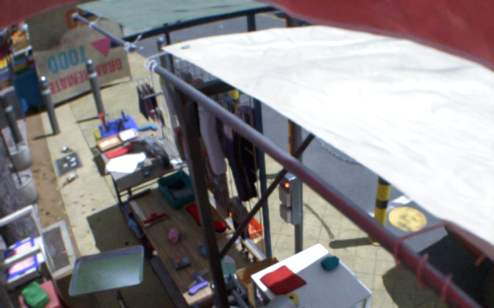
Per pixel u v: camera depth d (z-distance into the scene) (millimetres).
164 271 3079
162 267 3110
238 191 1983
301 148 993
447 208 425
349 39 892
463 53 340
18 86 5624
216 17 1319
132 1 1708
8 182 2916
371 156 495
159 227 2562
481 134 574
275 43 842
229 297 1759
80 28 5514
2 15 616
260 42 858
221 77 684
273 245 3464
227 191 2274
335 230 3565
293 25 1383
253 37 883
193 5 1413
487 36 307
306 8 419
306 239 3499
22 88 5694
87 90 6583
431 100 647
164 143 3258
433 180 464
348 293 1826
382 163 483
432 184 458
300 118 568
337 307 1774
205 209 937
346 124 563
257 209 1032
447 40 345
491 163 507
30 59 5700
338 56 797
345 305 1779
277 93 635
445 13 324
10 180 2939
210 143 2080
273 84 662
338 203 450
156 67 822
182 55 784
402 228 3552
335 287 1853
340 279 1885
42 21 5068
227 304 1176
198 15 1153
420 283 376
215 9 1266
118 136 3390
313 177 481
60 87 5962
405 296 3021
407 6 347
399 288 3079
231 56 763
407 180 458
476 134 573
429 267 373
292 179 1820
